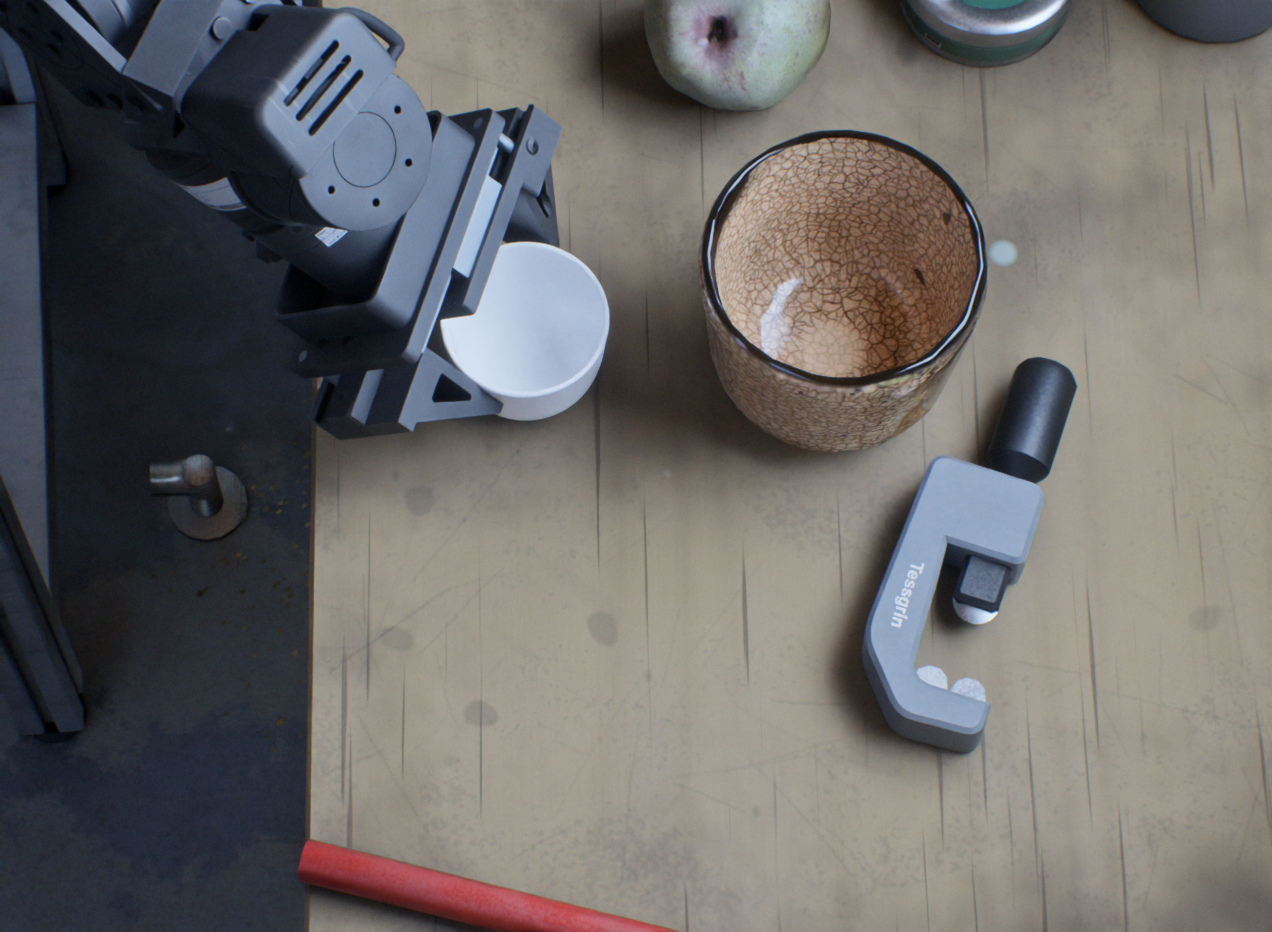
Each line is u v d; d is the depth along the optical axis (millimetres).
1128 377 1445
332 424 1386
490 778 1381
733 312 1429
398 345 1340
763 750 1386
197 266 2435
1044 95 1493
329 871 1352
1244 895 1365
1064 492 1427
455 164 1363
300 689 2322
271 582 2350
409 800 1378
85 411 2395
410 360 1339
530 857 1370
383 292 1335
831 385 1339
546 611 1407
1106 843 1373
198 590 2347
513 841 1372
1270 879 1368
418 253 1347
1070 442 1435
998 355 1449
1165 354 1449
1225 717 1392
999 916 1362
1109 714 1392
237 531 2363
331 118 1250
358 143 1267
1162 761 1385
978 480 1400
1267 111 1491
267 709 2317
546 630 1404
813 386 1341
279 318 1371
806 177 1397
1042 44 1498
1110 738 1388
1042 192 1476
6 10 1283
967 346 1450
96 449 2384
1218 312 1456
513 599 1409
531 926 1345
